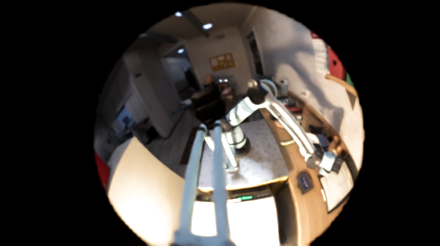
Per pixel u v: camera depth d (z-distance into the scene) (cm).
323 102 49.0
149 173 32.5
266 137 60.3
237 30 175.4
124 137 270.2
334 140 41.0
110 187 9.5
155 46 159.1
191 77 502.9
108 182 11.2
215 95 142.0
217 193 9.1
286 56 72.1
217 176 11.1
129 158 23.6
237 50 236.2
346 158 25.9
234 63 271.6
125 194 15.3
